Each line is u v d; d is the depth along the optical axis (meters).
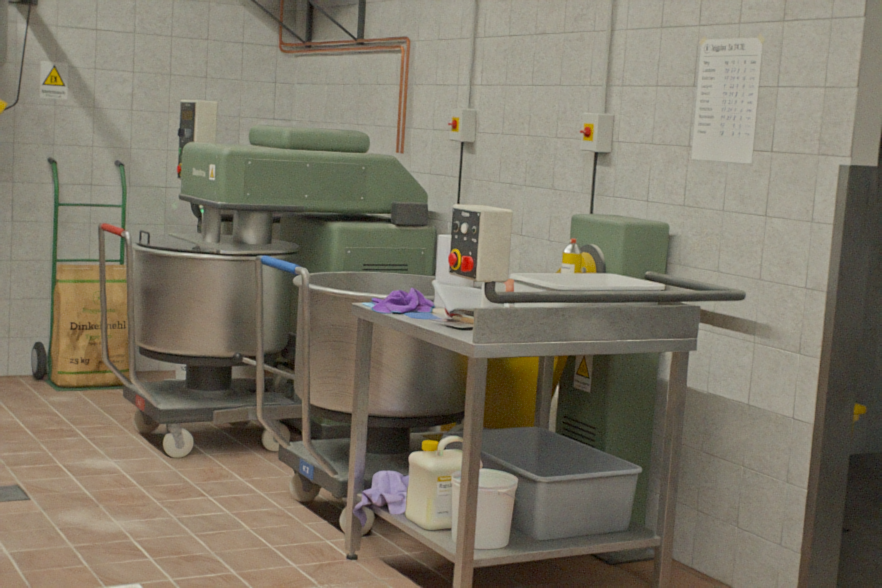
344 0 7.010
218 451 5.770
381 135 6.639
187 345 5.529
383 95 6.619
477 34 5.826
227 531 4.671
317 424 5.882
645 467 4.706
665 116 4.705
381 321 4.189
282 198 5.649
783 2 4.196
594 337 3.885
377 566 4.402
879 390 6.509
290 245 5.858
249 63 7.477
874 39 3.941
